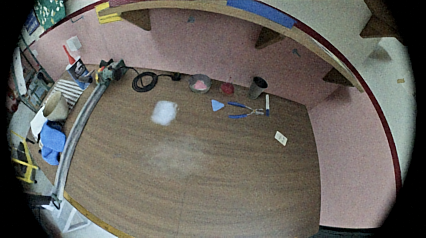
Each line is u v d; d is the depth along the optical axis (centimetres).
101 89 40.5
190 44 42.1
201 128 42.0
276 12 16.7
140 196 26.0
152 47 44.0
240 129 44.2
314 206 28.3
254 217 27.2
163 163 33.3
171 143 37.3
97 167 26.3
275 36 23.2
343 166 30.0
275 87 54.5
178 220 24.5
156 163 32.8
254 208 29.0
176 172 32.6
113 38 38.2
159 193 28.0
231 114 47.2
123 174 28.2
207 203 28.8
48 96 30.6
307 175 36.6
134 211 22.8
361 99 26.1
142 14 27.2
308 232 21.5
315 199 30.2
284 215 27.3
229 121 45.4
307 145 44.8
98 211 18.2
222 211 27.9
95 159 27.4
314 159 41.1
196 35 38.6
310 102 57.7
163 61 50.6
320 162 45.8
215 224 25.2
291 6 22.5
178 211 26.1
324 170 41.0
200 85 50.9
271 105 53.9
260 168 37.0
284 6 23.4
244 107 49.2
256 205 29.6
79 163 24.1
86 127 32.0
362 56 21.5
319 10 19.2
